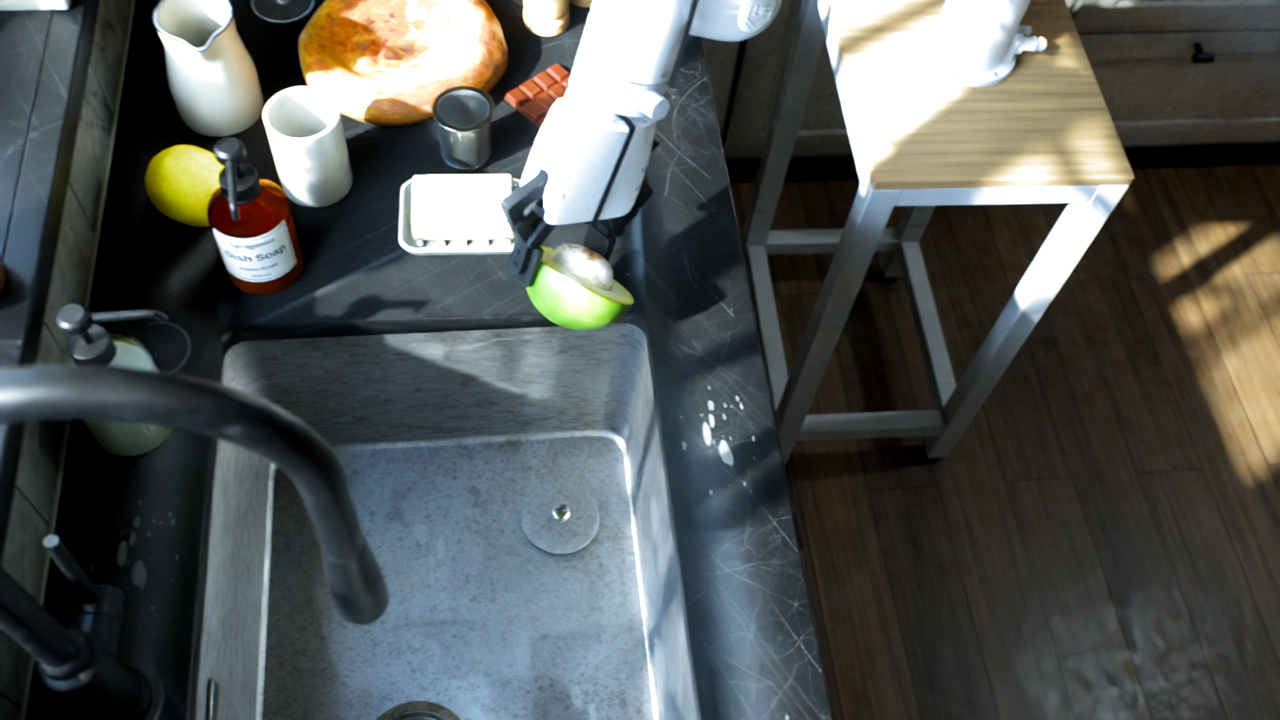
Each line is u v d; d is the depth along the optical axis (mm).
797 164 2485
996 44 1488
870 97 1507
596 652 1233
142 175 1196
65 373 526
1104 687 1942
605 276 1048
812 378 1836
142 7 1317
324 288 1141
